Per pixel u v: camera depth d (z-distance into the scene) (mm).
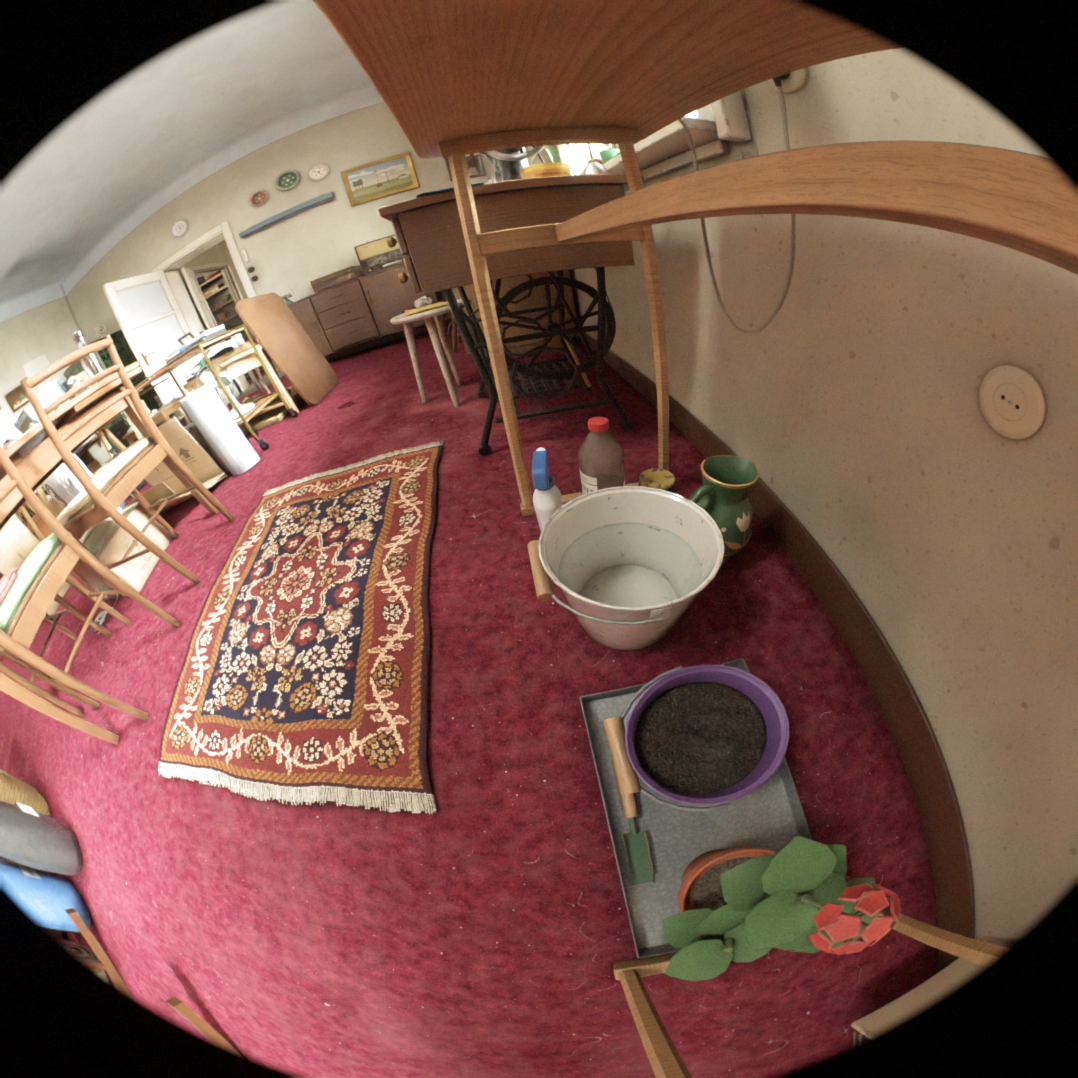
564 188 418
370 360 2569
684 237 565
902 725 322
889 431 329
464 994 142
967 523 236
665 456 753
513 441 683
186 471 890
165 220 1218
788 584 595
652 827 350
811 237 282
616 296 1122
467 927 251
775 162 58
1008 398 139
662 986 133
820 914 61
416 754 468
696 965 98
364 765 458
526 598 676
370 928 235
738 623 562
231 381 1425
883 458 354
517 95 140
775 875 124
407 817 396
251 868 288
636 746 348
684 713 371
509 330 1727
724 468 564
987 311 118
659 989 129
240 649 655
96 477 633
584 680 541
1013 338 105
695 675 381
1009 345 114
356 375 2252
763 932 88
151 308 1723
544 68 87
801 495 567
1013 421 142
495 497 912
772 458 628
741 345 588
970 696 213
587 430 1092
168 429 1086
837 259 269
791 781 330
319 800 404
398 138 1407
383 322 2571
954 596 262
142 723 501
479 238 386
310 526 951
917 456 294
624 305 1088
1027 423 126
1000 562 192
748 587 609
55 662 656
